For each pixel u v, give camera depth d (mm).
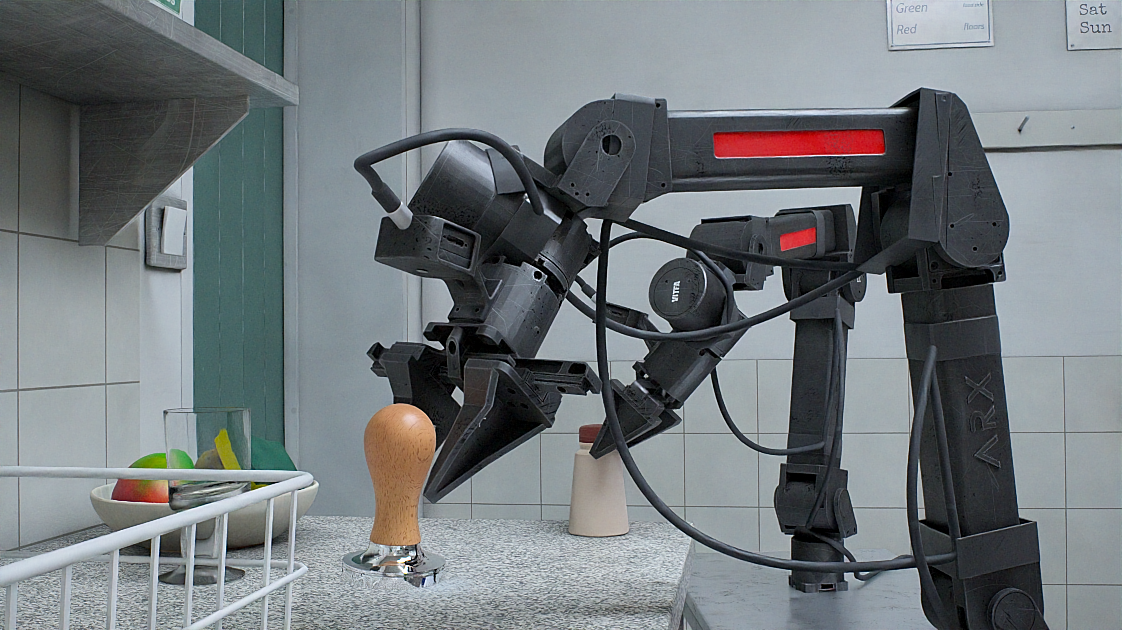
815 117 728
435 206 677
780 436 2270
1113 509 2157
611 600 829
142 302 1280
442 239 614
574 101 2361
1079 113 2170
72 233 1141
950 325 743
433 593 859
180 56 958
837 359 1255
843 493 1252
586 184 683
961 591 740
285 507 1042
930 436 769
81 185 1141
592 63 2356
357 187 2298
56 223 1114
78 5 807
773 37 2294
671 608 808
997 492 748
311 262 2310
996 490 748
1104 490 2161
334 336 2298
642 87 2337
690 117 710
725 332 842
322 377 2300
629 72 2343
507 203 681
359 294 2291
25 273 1063
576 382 613
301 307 2311
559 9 2371
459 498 2378
